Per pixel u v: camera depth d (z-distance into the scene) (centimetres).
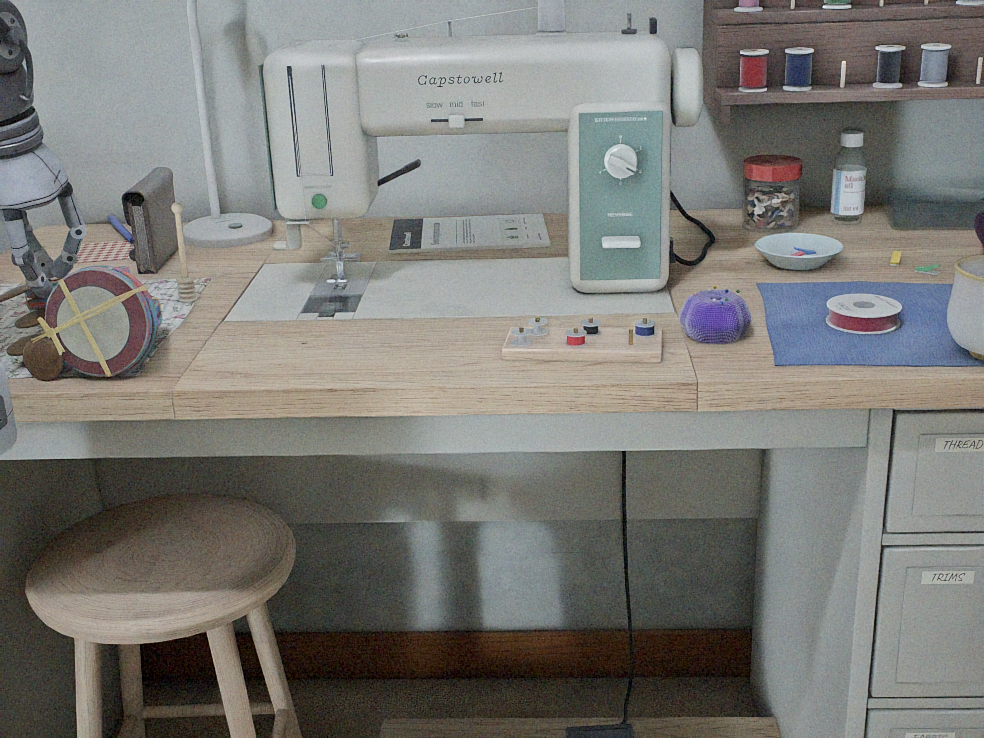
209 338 128.0
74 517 174.4
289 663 198.1
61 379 118.6
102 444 121.2
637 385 113.1
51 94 167.7
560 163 168.5
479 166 169.1
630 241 130.8
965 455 117.3
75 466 175.1
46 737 163.5
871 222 160.5
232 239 159.5
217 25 163.6
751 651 191.6
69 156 170.7
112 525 153.0
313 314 133.9
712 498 181.0
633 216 132.3
